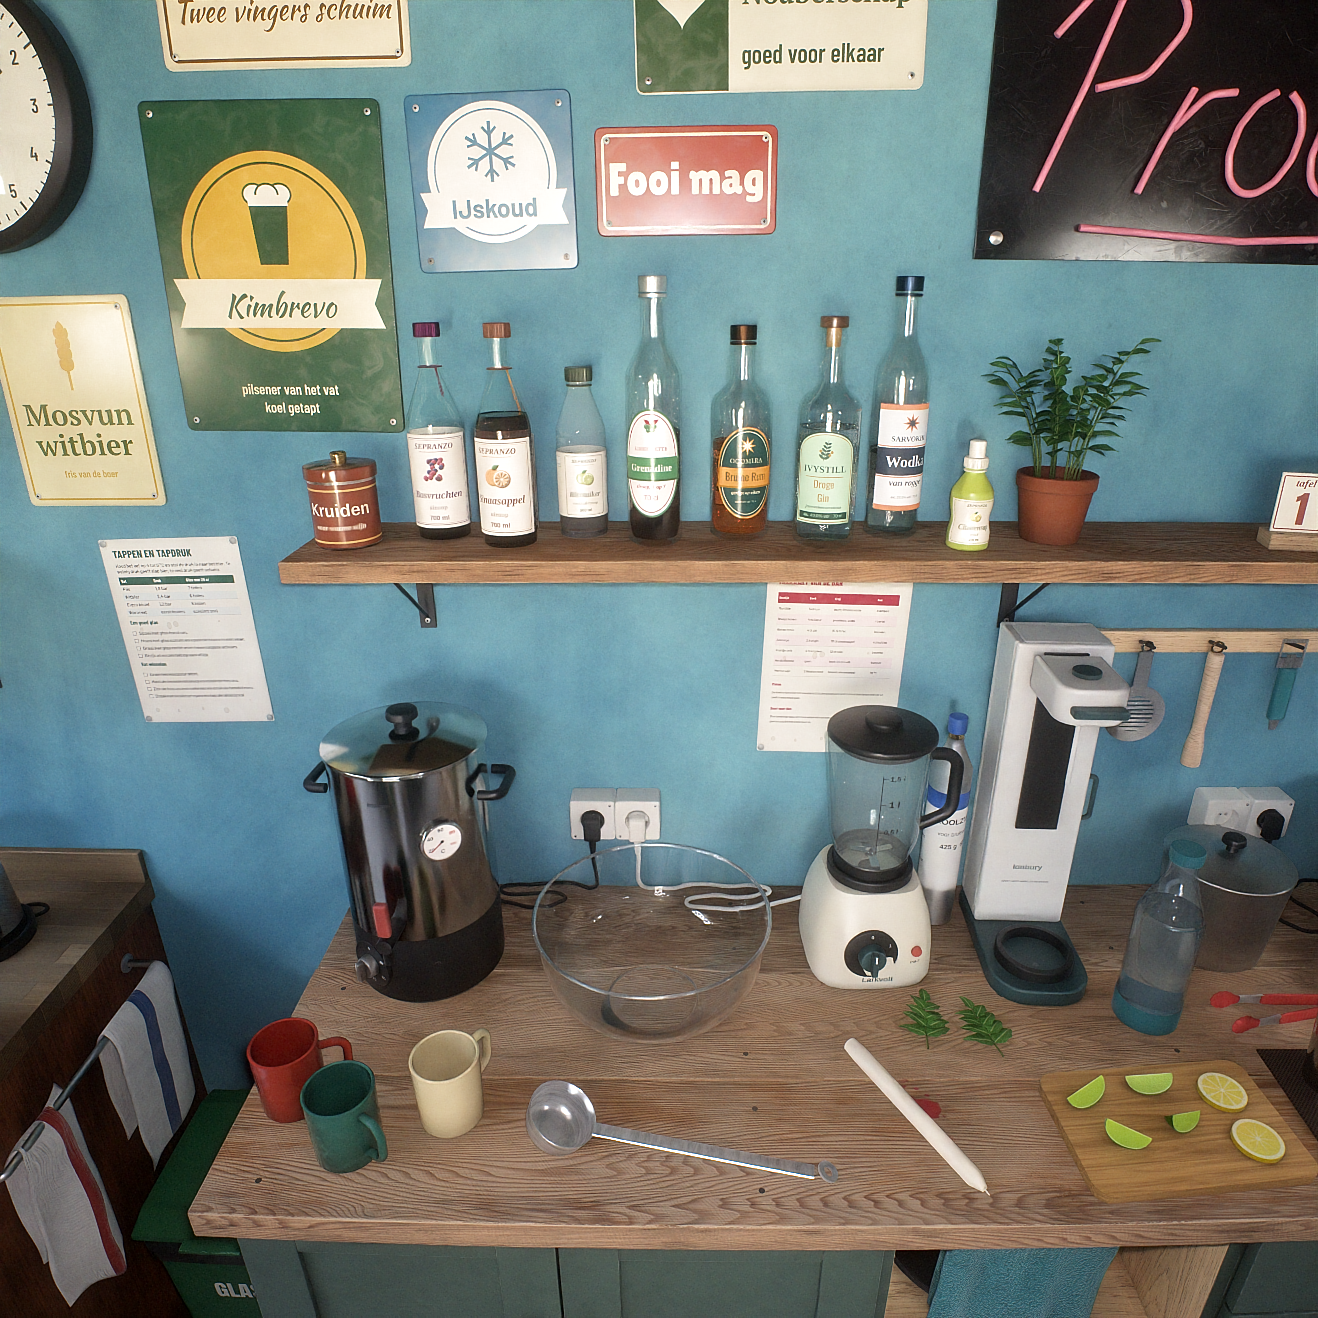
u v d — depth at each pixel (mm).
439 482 1133
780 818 1450
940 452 1223
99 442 1228
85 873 1497
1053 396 1044
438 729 1178
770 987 1277
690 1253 1015
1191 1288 1108
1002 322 1157
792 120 1072
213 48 1044
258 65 1051
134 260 1142
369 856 1149
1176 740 1386
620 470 1239
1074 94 1038
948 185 1097
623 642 1337
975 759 1403
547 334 1172
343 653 1351
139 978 1499
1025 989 1225
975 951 1341
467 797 1167
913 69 1044
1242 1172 974
